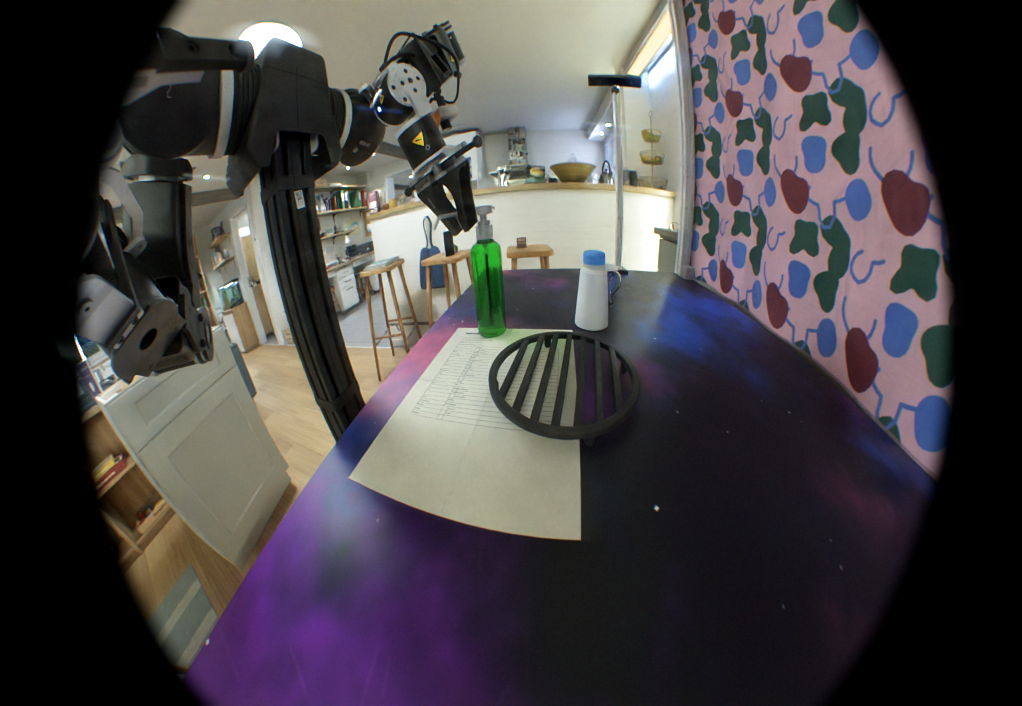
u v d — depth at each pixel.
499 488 0.171
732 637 0.052
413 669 0.065
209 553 0.380
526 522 0.146
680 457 0.169
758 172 0.317
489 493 0.168
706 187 0.525
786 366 0.231
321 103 0.185
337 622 0.075
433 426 0.230
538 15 0.943
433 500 0.162
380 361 2.072
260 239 2.037
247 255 3.492
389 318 2.226
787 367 0.228
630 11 0.787
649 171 1.786
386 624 0.083
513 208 1.721
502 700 0.057
